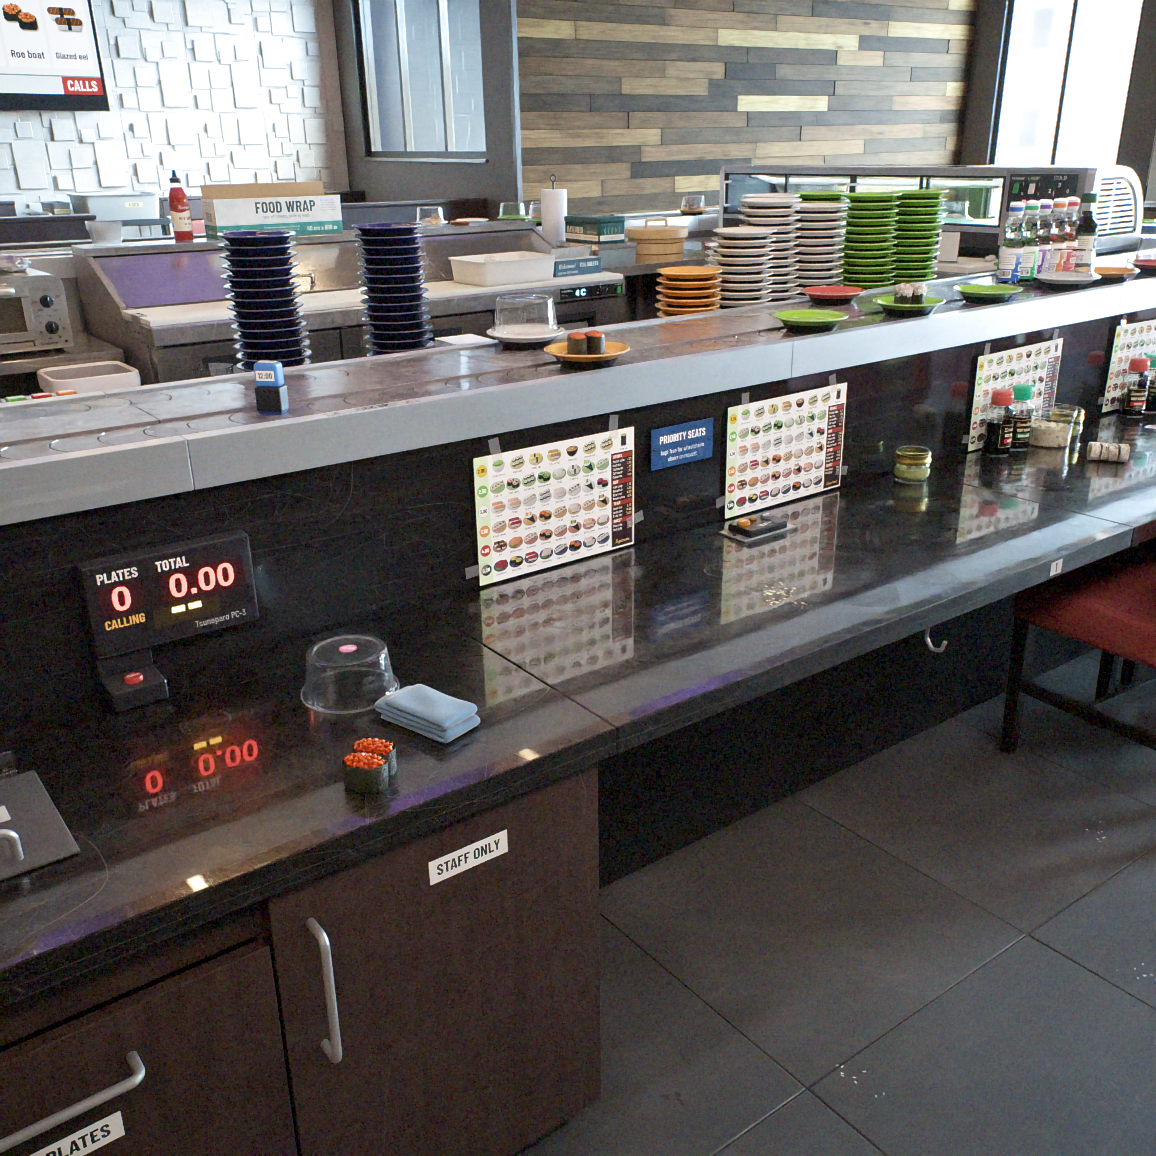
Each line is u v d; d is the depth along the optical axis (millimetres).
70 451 1446
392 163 8046
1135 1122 1730
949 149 9205
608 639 1658
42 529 1425
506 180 6967
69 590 1466
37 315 3463
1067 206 2877
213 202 3970
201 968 1184
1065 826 2451
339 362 1986
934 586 1833
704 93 7544
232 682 1545
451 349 2104
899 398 2398
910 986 1999
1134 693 2629
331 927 1258
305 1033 1279
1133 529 2095
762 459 2179
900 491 2323
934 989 1992
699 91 7515
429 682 1535
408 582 1778
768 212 2683
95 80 7334
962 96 9119
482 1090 1487
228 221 4018
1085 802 2538
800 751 2553
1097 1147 1688
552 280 4192
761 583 1857
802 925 2155
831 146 8396
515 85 6681
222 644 1616
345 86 8336
